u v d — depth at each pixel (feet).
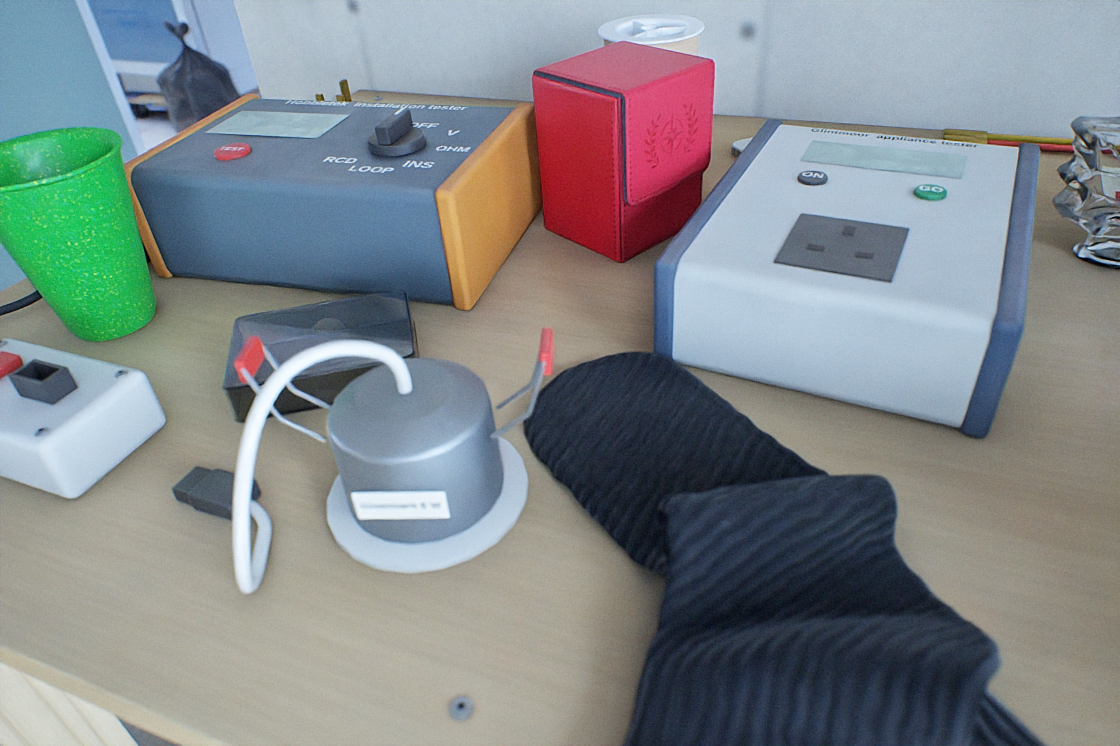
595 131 1.516
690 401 1.244
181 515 1.149
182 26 9.102
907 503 1.071
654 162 1.546
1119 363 1.274
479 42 2.471
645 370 1.311
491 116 1.683
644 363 1.320
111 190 1.406
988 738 0.793
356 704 0.892
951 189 1.369
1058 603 0.933
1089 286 1.454
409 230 1.457
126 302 1.513
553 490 1.136
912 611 0.912
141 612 1.016
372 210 1.455
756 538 0.928
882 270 1.168
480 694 0.891
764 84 2.210
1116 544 0.994
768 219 1.329
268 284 1.652
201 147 1.654
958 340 1.086
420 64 2.597
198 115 9.547
